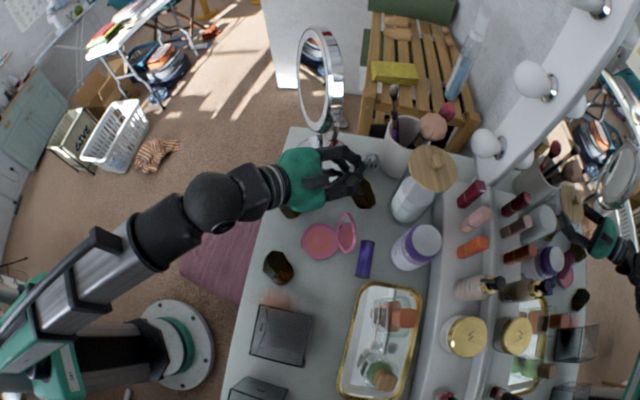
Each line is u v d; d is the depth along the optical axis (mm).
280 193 314
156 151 1388
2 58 725
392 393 324
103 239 204
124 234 242
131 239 228
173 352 891
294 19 1108
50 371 262
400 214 415
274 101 1587
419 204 365
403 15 664
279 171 315
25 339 162
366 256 395
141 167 1458
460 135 525
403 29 593
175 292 1137
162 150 1423
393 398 319
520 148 278
